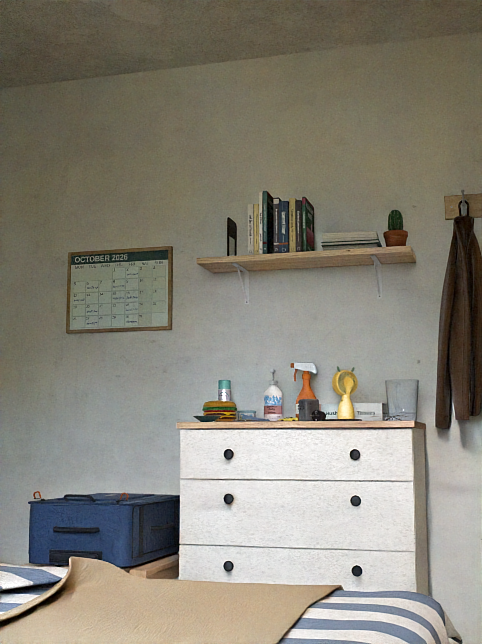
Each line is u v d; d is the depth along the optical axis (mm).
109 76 3893
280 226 3386
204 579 3026
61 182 3889
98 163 3853
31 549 3038
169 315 3653
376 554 2885
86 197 3847
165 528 3167
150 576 3011
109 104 3875
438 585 3258
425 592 3135
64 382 3764
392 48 3565
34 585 1791
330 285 3509
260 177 3645
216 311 3622
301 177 3598
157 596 1711
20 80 3944
